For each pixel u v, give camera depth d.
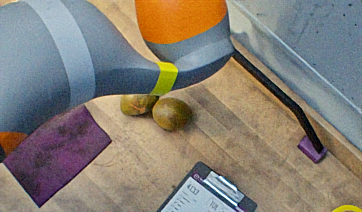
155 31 0.635
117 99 1.060
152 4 0.612
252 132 1.090
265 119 1.105
